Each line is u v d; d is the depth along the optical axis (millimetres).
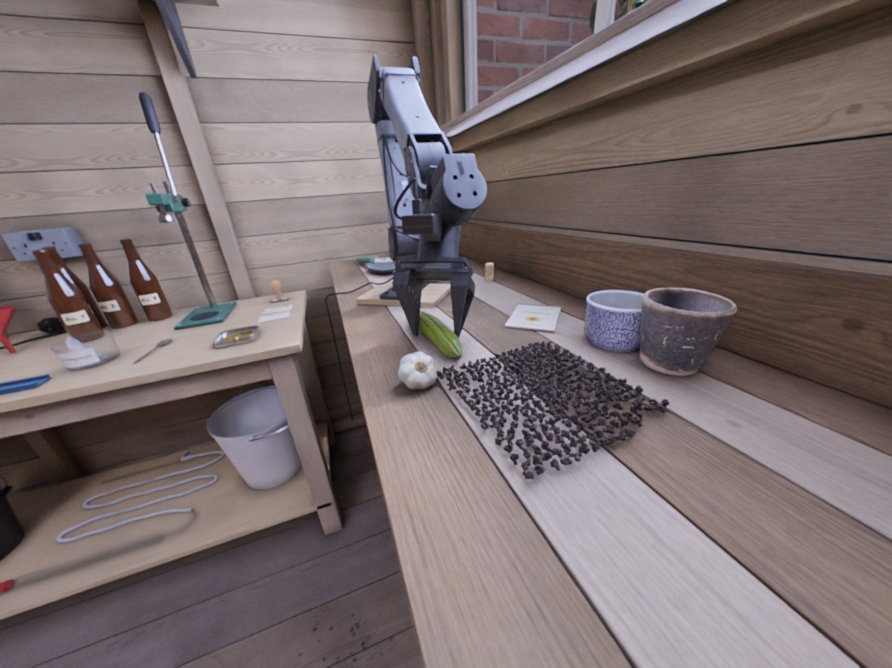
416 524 229
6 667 822
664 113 498
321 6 1020
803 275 339
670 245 530
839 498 225
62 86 895
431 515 235
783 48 366
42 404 682
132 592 965
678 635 164
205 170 1032
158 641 850
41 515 1067
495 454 285
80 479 1203
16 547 967
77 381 683
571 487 249
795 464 254
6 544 941
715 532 210
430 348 490
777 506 223
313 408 1377
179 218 971
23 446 1176
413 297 480
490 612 179
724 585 183
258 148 1096
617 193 603
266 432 995
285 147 1121
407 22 1111
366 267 1104
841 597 174
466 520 230
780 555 195
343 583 948
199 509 1046
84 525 1021
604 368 383
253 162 1105
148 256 1100
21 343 921
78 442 1234
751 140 408
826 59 339
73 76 895
